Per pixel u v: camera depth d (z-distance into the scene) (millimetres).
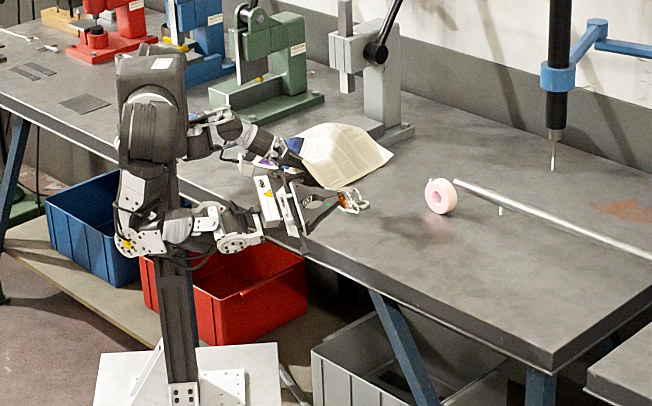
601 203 2462
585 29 2595
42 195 4570
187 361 2466
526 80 2769
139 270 3520
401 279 2218
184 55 2350
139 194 2119
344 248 2332
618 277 2193
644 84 2529
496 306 2121
